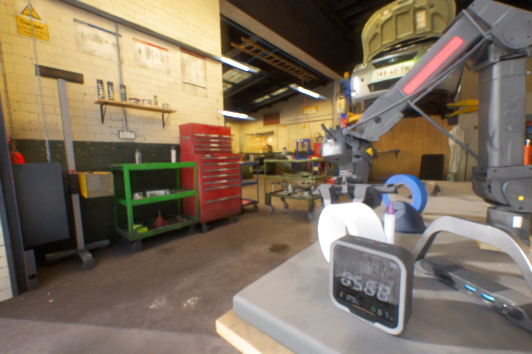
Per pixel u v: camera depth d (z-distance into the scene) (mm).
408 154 7756
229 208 3132
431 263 348
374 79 3664
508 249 257
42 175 1761
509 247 256
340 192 465
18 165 1660
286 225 3106
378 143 8335
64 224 1878
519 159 412
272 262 2039
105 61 2365
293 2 4070
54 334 1252
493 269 367
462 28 410
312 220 3285
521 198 406
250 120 12435
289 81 8180
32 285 1676
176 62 2955
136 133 2635
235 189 3198
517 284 325
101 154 2386
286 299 302
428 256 418
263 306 289
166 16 2822
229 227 3074
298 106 10389
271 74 7417
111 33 2389
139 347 1153
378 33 4156
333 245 278
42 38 1998
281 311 279
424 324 253
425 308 279
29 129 1973
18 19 1884
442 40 420
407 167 7813
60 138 2131
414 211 552
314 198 3261
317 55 5622
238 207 3264
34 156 2006
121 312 1419
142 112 2672
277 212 3827
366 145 482
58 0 2059
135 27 2517
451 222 319
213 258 2146
